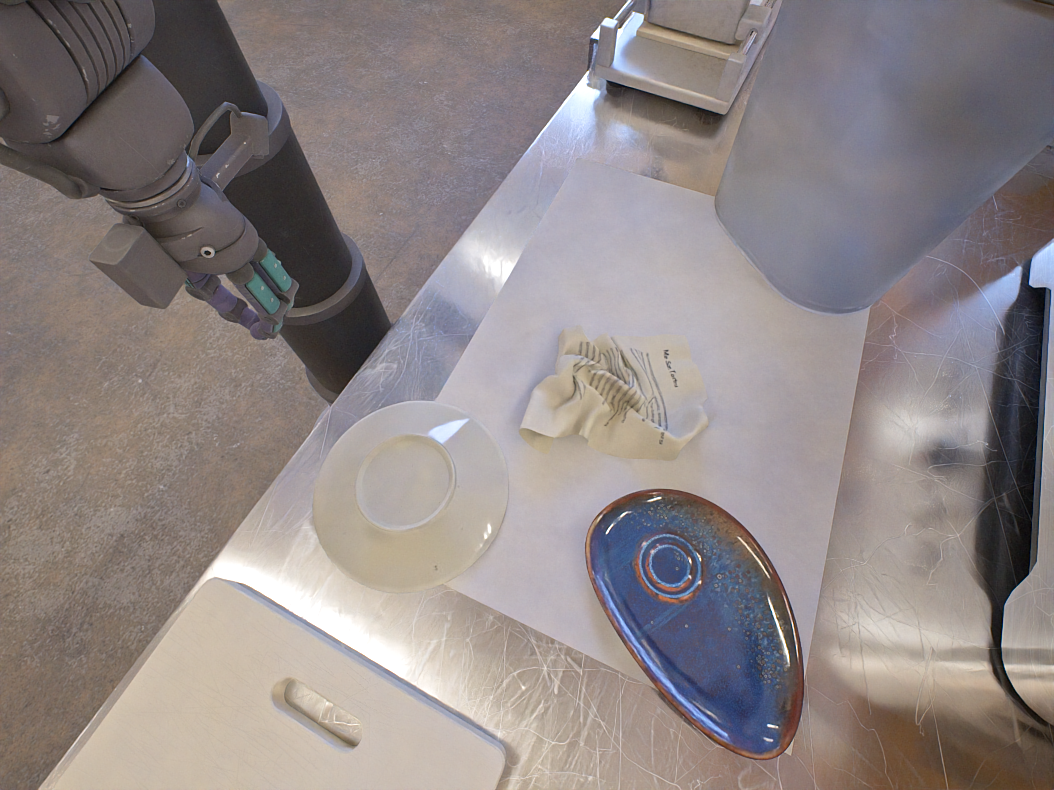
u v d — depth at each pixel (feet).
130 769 0.911
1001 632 1.047
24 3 0.457
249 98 1.290
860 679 1.012
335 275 1.815
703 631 1.034
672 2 1.757
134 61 0.618
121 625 3.776
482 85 6.667
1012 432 1.245
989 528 1.142
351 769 0.907
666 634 1.032
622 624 1.028
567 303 1.436
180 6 1.064
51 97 0.495
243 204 1.416
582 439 1.249
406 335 1.394
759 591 1.064
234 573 1.117
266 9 7.555
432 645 1.048
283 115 1.384
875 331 1.382
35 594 3.881
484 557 1.125
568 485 1.197
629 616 1.044
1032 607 0.987
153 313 5.063
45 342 4.922
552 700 1.002
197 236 0.739
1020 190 1.616
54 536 4.078
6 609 3.835
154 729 0.938
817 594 1.083
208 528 4.093
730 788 0.936
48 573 3.950
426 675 1.024
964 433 1.246
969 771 0.943
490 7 7.510
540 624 1.063
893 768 0.946
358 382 1.329
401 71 6.825
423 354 1.366
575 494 1.187
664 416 1.270
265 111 1.363
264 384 4.684
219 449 4.400
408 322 1.414
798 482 1.194
